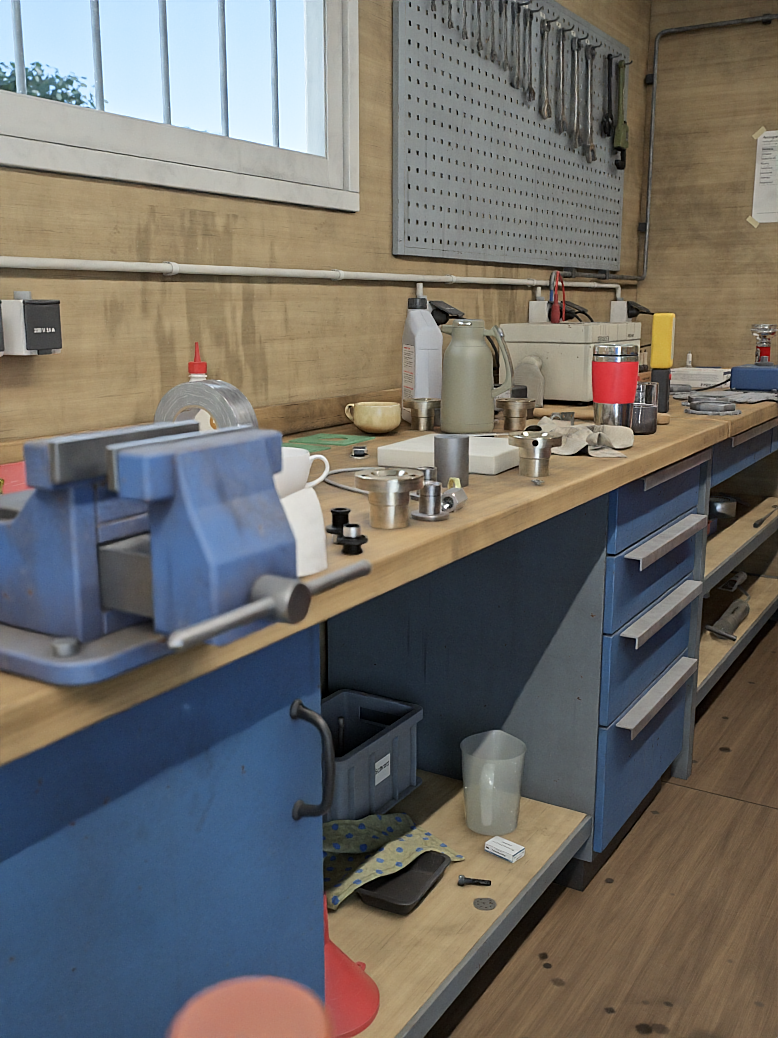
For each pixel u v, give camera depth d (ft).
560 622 6.291
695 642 7.934
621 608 6.240
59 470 2.214
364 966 4.940
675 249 12.134
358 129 7.015
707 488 7.713
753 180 11.553
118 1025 2.817
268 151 6.304
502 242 9.061
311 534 3.230
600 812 6.389
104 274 5.294
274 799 3.334
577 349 8.312
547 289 10.153
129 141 5.345
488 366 6.519
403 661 6.958
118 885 2.756
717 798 7.878
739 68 11.422
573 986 5.714
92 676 2.277
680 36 11.683
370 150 7.242
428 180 7.859
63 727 2.312
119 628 2.473
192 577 2.166
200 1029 1.168
